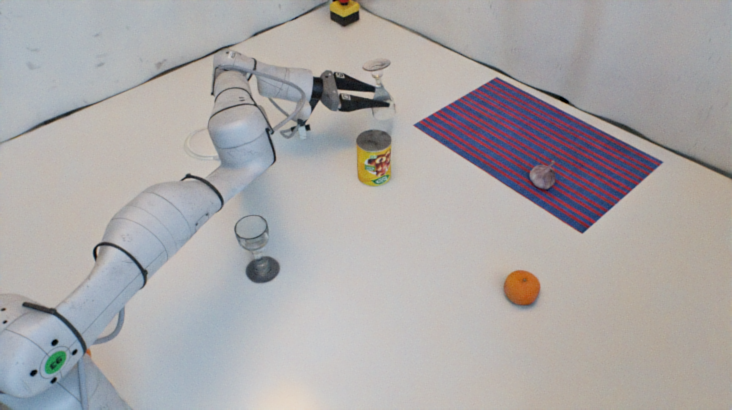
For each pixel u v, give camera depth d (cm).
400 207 112.4
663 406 82.1
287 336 91.0
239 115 81.4
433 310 94.5
